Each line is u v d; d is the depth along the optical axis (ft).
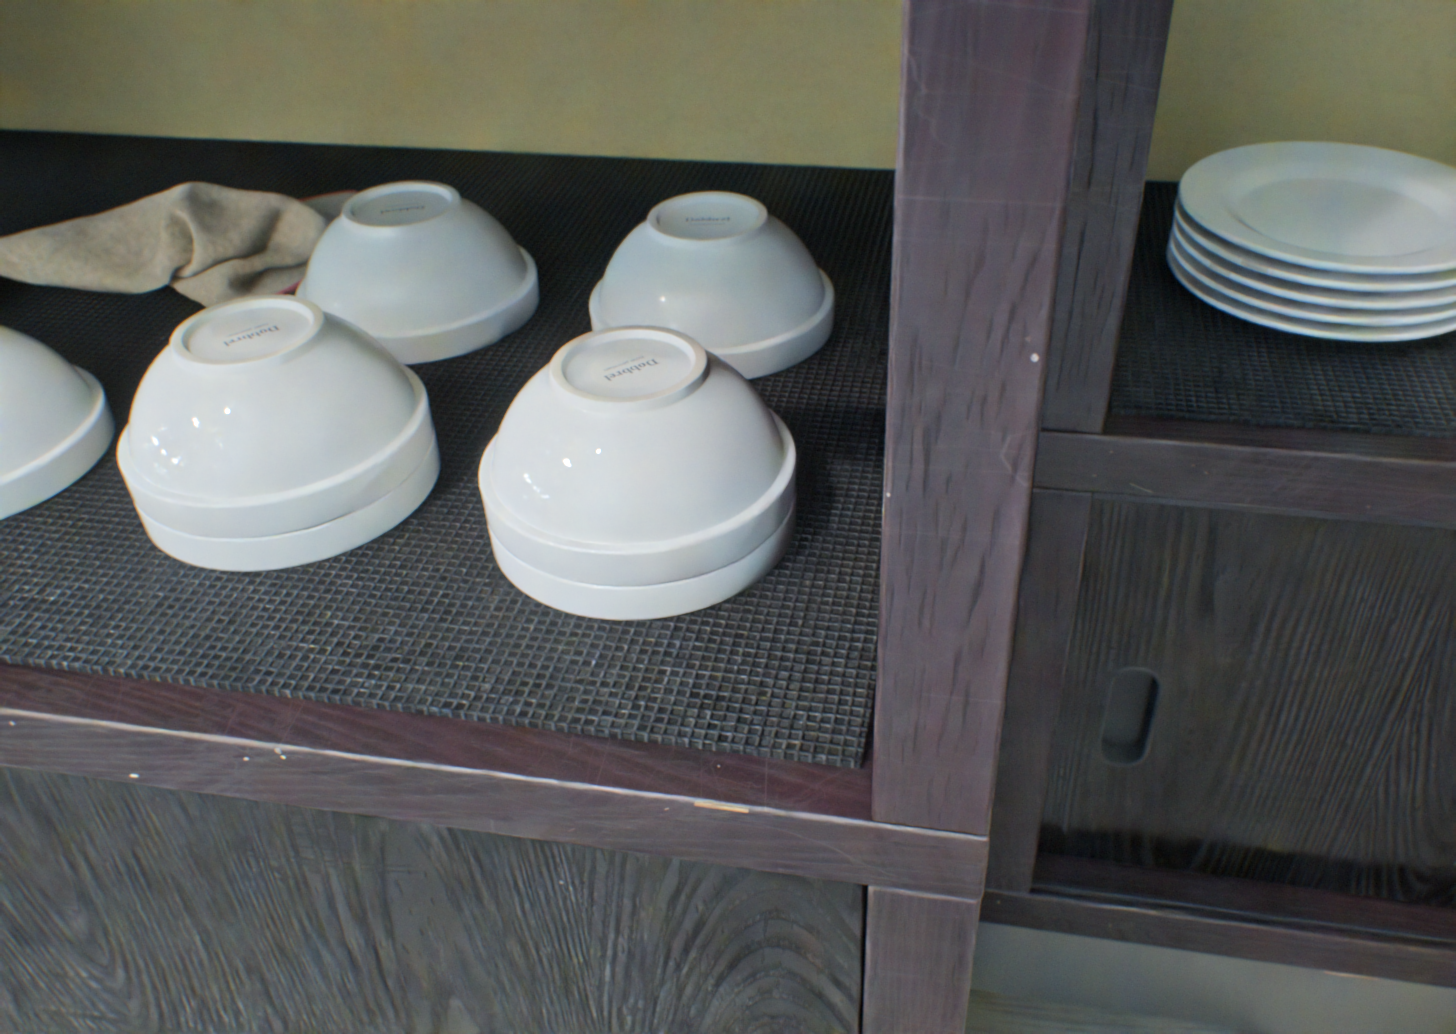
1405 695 2.339
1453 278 2.048
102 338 2.336
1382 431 1.985
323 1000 1.952
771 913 1.602
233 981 1.969
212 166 3.006
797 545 1.787
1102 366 1.931
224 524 1.724
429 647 1.639
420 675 1.598
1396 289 2.035
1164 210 2.655
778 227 2.209
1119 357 2.178
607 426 1.604
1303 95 2.651
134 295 2.473
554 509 1.620
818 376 2.155
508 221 2.704
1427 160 2.362
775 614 1.672
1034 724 2.409
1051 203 0.943
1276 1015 3.046
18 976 2.095
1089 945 3.020
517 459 1.655
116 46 3.092
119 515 1.891
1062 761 2.608
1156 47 1.643
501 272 2.280
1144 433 2.007
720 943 1.662
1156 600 2.315
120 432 2.075
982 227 0.965
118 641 1.665
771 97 2.865
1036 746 2.443
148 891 1.854
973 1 0.868
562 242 2.612
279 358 1.726
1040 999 3.189
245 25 2.997
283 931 1.851
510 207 2.763
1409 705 2.352
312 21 2.960
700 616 1.673
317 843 1.698
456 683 1.585
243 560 1.762
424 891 1.719
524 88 2.961
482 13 2.873
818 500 1.872
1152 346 2.205
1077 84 0.889
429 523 1.853
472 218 2.282
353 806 1.565
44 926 1.977
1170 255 2.347
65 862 1.849
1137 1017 3.143
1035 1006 3.174
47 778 1.725
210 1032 2.087
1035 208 0.948
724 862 1.493
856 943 1.606
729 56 2.827
